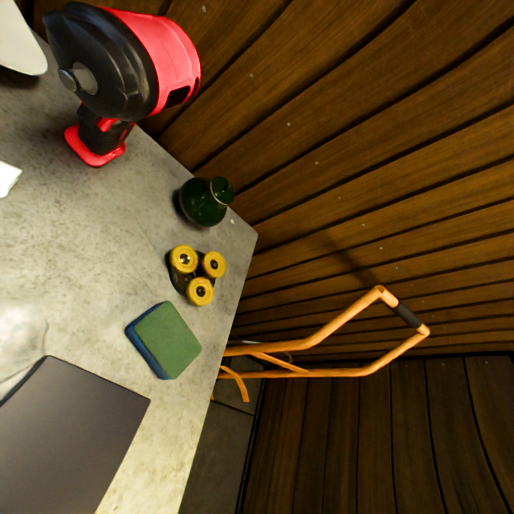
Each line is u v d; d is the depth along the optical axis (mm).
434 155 538
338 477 1250
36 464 301
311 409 1502
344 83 468
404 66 438
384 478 1146
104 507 347
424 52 422
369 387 1374
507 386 1068
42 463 303
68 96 427
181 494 407
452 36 409
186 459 423
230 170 655
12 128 370
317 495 1265
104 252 409
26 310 331
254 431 1668
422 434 1143
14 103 381
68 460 314
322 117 523
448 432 1097
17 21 403
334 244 796
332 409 1431
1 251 330
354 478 1210
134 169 476
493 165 533
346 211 695
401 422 1211
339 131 542
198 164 667
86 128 373
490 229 658
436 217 660
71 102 427
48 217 368
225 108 542
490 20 401
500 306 881
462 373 1167
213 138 602
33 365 325
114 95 264
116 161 455
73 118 423
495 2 391
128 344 403
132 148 482
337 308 1094
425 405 1189
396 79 454
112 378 377
